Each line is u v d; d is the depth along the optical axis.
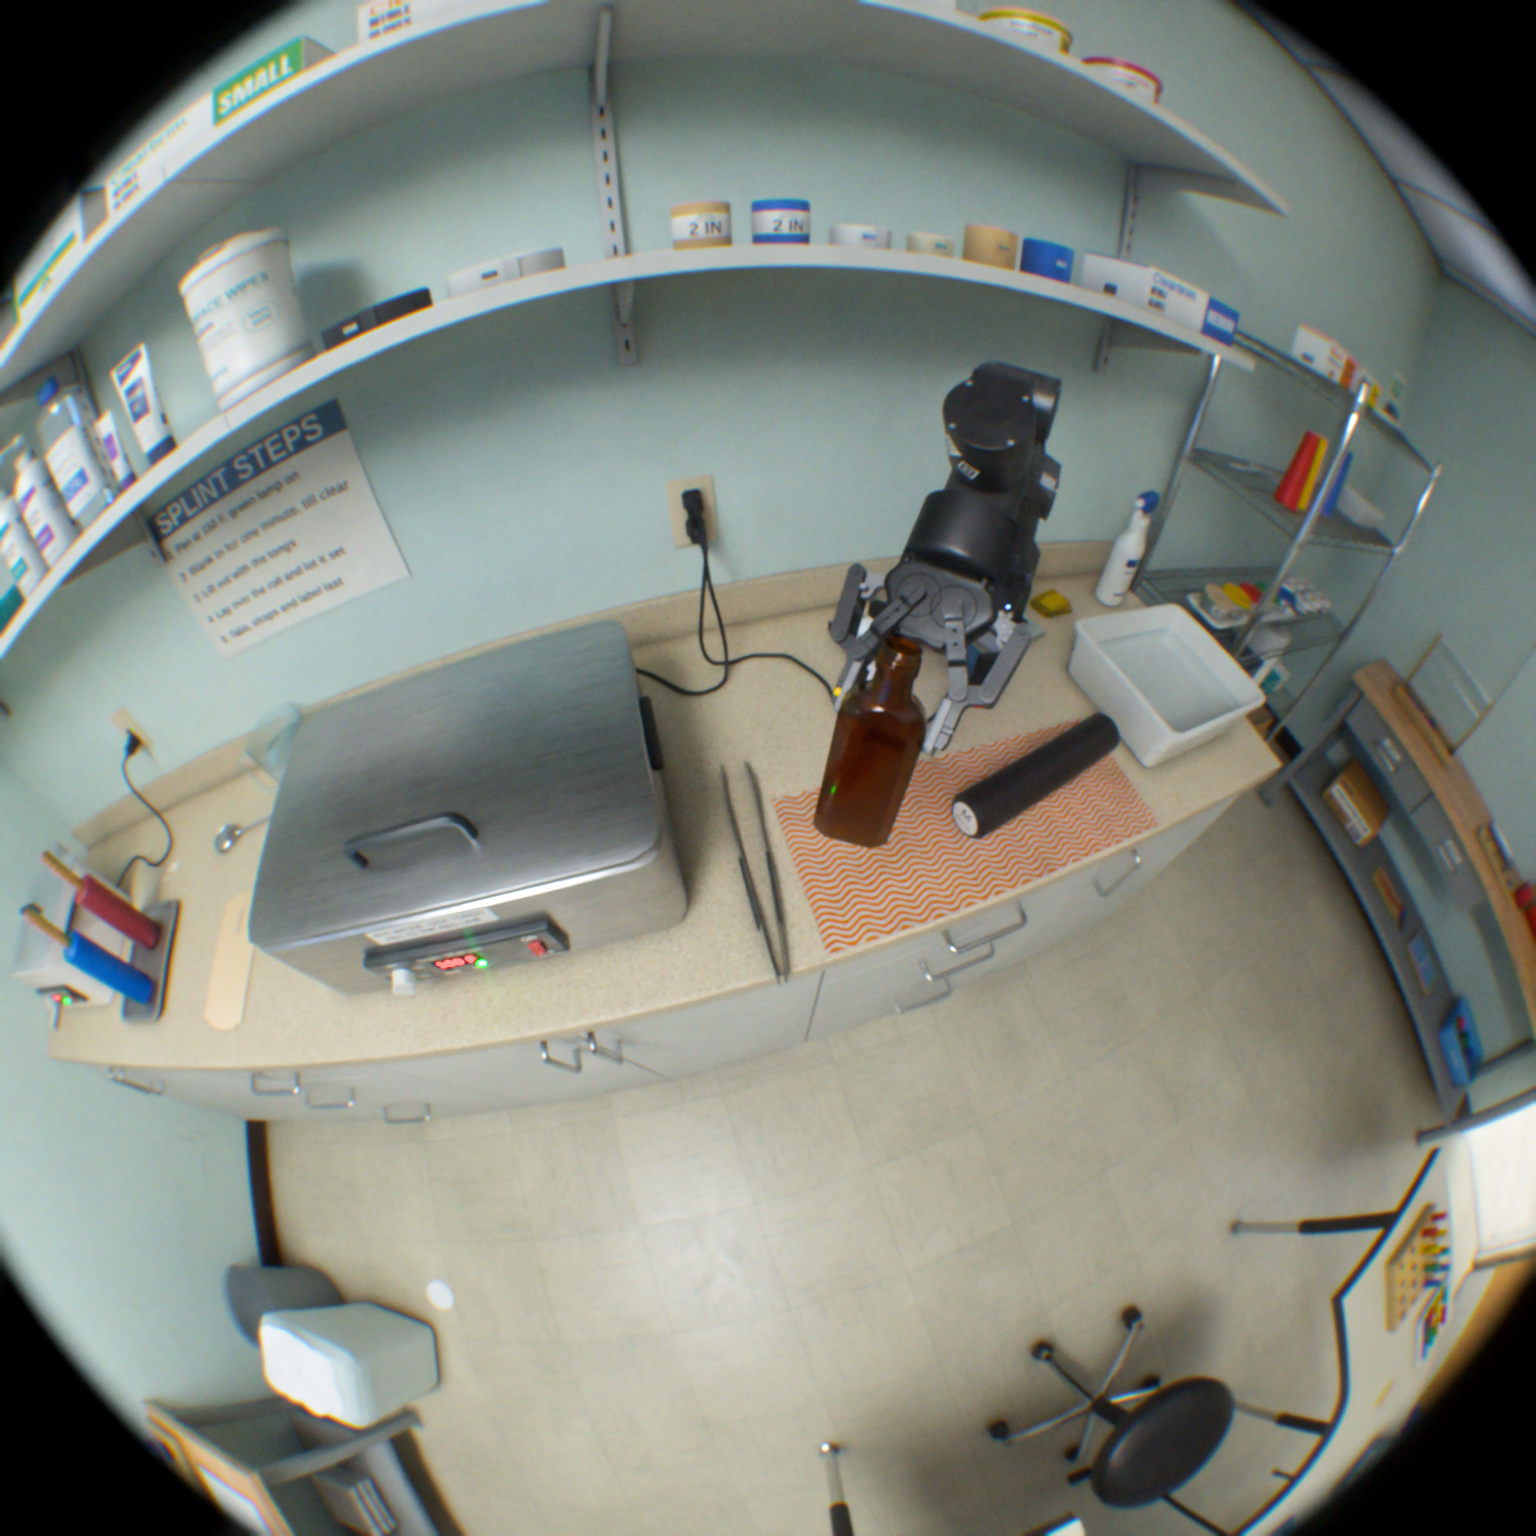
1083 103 0.201
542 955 0.542
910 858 0.650
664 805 0.641
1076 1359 0.711
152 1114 0.590
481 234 0.348
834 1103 1.232
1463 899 0.725
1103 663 0.740
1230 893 1.493
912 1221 1.033
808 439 0.705
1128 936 1.446
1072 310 0.573
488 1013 0.538
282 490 0.472
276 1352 0.350
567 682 0.597
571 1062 0.781
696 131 0.313
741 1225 1.046
